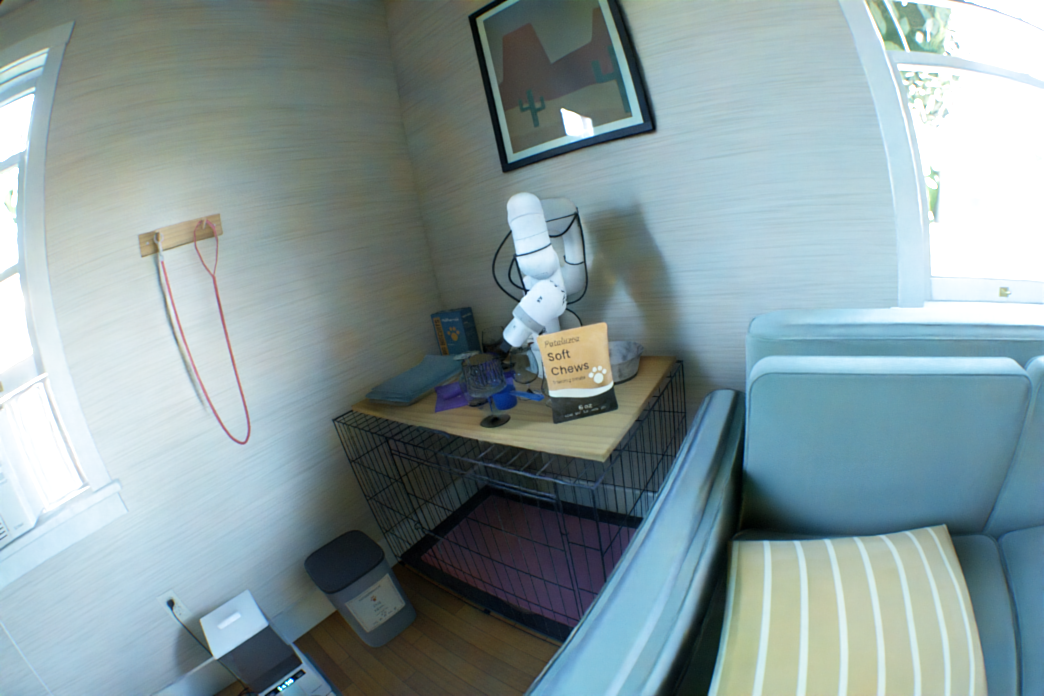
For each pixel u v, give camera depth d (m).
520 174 1.143
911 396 0.406
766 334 0.672
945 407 0.363
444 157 1.286
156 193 0.658
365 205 1.240
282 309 1.020
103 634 0.384
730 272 0.895
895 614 0.235
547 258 0.827
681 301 1.001
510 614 0.937
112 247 0.572
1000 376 0.287
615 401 0.789
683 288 0.985
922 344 0.460
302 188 1.040
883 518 0.461
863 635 0.238
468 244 1.362
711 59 0.707
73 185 0.428
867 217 0.635
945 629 0.167
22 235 0.326
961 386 0.342
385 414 1.047
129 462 0.614
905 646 0.189
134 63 0.467
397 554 1.316
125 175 0.565
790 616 0.322
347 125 1.142
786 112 0.662
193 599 0.688
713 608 0.486
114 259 0.582
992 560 0.232
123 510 0.567
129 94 0.496
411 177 1.394
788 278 0.810
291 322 1.046
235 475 0.878
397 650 0.908
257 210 0.927
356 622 0.876
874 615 0.252
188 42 0.593
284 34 0.861
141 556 0.587
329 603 1.057
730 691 0.276
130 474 0.612
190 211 0.755
